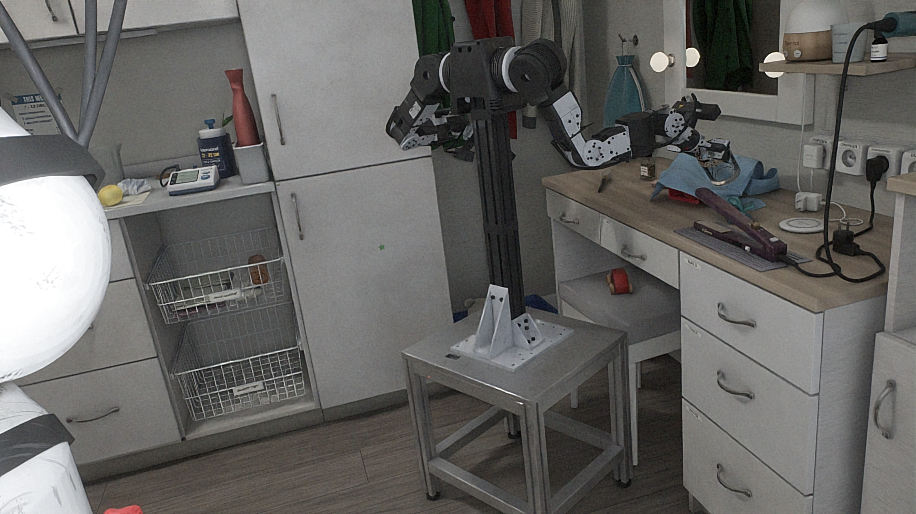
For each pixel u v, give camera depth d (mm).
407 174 2181
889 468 1205
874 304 1200
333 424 2383
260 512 1974
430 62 1617
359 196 2157
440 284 2319
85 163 269
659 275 1655
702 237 1510
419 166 2185
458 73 1543
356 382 2333
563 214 2143
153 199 2024
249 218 2591
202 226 2551
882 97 1478
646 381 2410
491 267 1708
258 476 2143
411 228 2235
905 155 1393
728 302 1404
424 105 1699
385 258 2238
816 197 1588
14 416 339
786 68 1459
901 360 1135
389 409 2435
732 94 1897
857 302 1187
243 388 2258
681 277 1560
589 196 1976
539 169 2875
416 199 2212
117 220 1979
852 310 1189
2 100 2262
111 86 2340
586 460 2026
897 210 1108
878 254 1312
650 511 1791
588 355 1663
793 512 1332
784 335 1256
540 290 3038
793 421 1279
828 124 1636
